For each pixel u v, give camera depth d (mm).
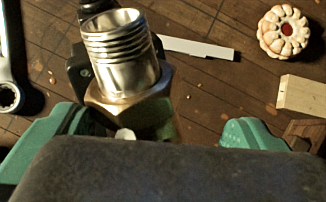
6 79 343
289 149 83
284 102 388
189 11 398
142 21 88
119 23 101
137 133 101
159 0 393
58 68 366
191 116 387
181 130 115
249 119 97
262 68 408
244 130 91
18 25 363
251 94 402
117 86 94
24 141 74
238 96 399
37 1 369
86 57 143
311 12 427
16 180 62
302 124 376
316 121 352
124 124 94
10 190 58
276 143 85
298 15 388
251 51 407
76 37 373
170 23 393
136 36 89
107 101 95
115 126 96
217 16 404
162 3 394
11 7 363
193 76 392
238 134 93
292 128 391
